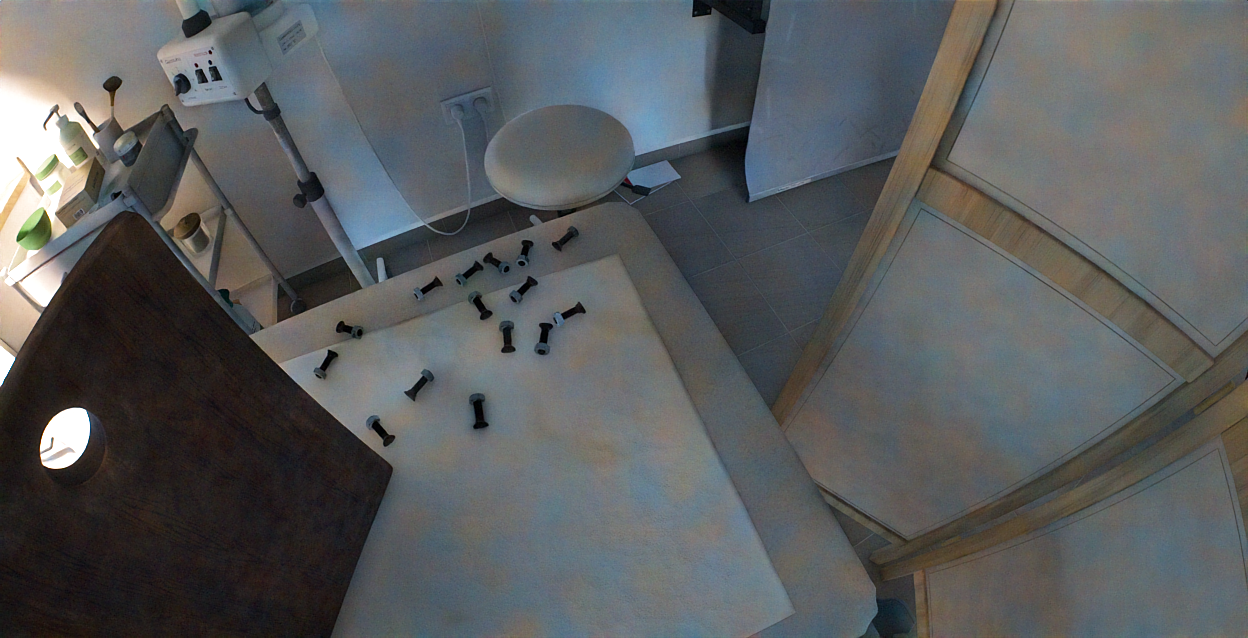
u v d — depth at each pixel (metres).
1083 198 0.317
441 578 0.449
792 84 1.481
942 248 0.459
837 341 0.662
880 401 0.680
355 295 0.667
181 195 1.110
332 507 0.401
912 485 0.756
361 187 1.416
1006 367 0.484
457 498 0.500
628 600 0.439
